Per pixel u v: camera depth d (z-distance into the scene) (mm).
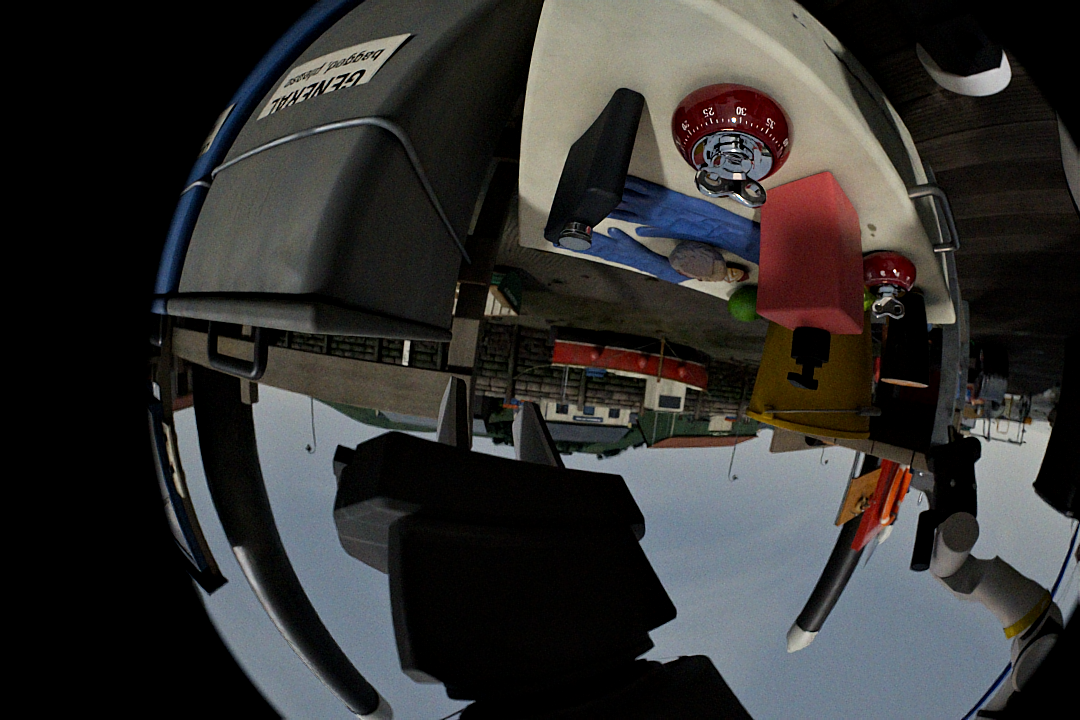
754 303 481
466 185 319
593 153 131
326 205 82
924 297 290
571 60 97
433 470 58
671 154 194
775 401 449
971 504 180
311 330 88
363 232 120
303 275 83
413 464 55
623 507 100
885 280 235
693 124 123
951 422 366
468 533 54
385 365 413
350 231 106
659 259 441
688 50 86
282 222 62
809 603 2446
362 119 73
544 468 90
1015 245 292
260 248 53
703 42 78
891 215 171
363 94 66
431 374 457
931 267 210
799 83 88
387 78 72
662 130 165
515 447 140
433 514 50
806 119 115
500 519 63
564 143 187
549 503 79
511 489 73
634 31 75
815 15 137
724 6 51
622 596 66
